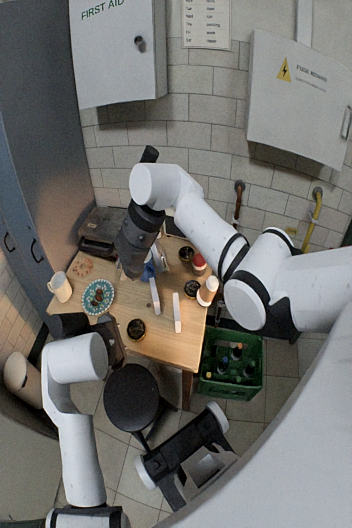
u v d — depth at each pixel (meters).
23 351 1.168
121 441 1.043
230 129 0.733
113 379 0.889
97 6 0.397
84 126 0.856
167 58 0.616
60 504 0.681
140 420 0.776
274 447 0.053
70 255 0.952
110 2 0.390
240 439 1.036
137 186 0.368
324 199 0.757
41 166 0.658
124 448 1.016
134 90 0.590
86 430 0.235
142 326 0.719
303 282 0.214
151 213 0.418
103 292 0.818
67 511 0.142
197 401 1.218
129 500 0.801
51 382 0.264
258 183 0.833
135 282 0.858
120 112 0.789
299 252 0.276
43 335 1.418
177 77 0.657
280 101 0.507
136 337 0.692
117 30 0.459
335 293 0.170
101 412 1.151
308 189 0.763
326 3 0.271
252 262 0.276
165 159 0.886
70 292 0.804
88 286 0.820
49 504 0.605
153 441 1.056
